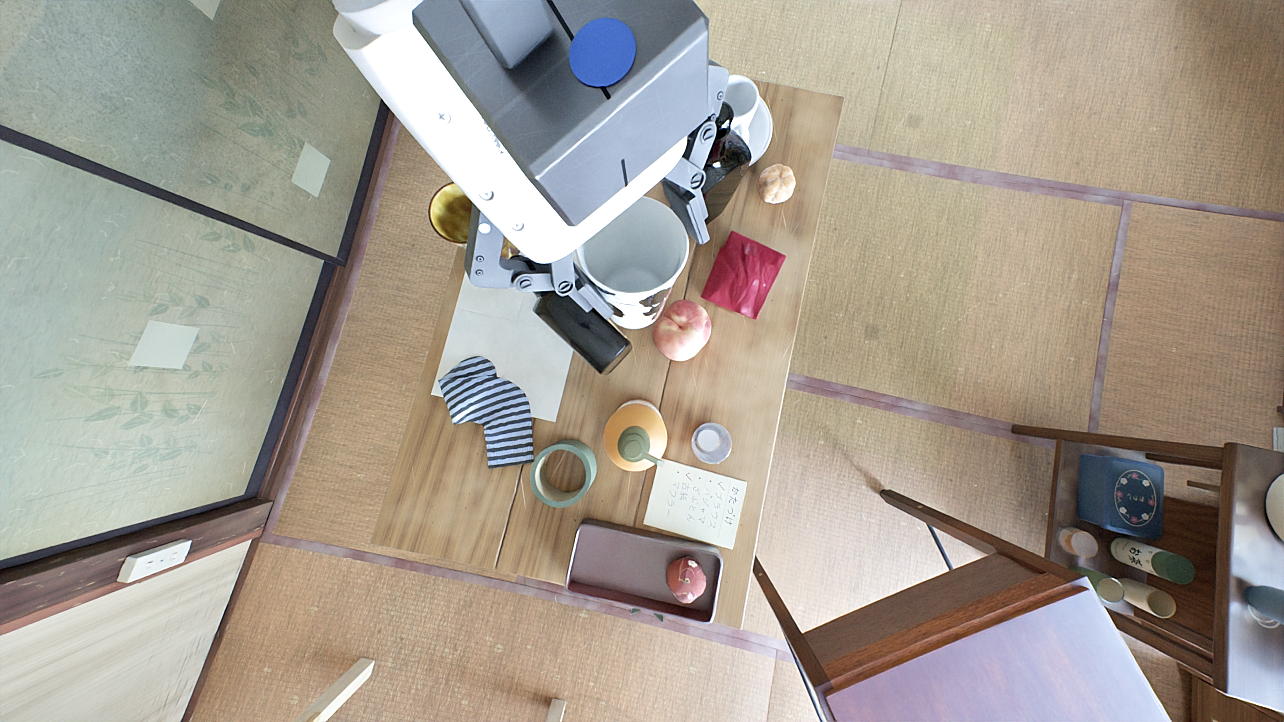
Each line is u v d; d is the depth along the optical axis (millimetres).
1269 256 1339
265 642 1238
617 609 1240
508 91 68
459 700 1220
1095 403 1297
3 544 834
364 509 1270
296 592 1250
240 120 991
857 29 1417
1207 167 1367
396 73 111
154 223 912
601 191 82
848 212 1358
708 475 589
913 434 1289
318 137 1173
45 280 796
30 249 774
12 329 776
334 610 1245
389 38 105
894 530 1262
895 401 1298
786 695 1219
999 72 1400
